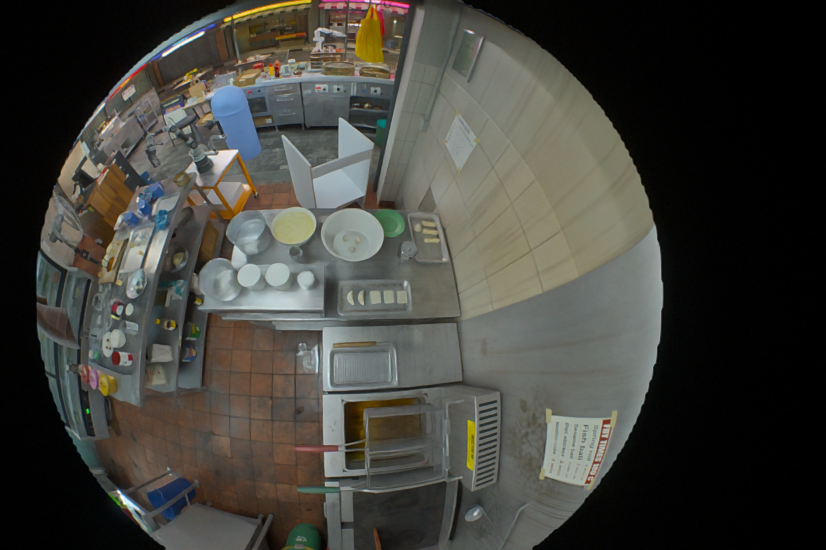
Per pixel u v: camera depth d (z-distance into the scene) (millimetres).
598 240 279
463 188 882
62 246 1300
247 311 729
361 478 733
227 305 729
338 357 899
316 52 2768
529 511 279
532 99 334
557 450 314
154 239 1064
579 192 309
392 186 1923
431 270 1003
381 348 894
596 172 227
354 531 614
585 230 317
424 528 616
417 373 893
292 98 2110
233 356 1653
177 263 1363
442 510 653
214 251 1802
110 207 1243
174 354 1202
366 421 694
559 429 338
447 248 1051
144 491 985
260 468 1363
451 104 816
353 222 1012
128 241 1053
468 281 904
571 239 370
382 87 2001
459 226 956
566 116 240
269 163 2394
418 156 1386
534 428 437
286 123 2499
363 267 987
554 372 413
